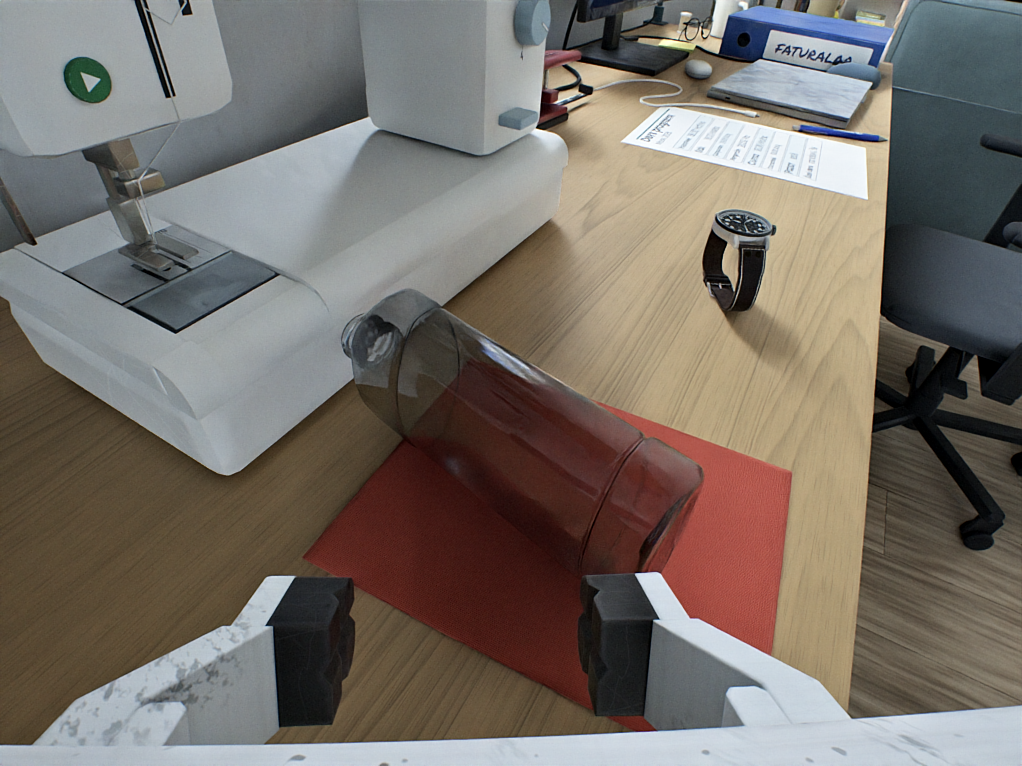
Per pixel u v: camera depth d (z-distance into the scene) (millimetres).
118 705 61
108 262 272
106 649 206
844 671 220
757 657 75
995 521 1070
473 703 203
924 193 1761
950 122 1624
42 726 185
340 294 281
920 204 1784
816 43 1080
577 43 1231
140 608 219
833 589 247
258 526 251
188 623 216
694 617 232
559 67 974
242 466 264
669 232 507
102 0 169
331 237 305
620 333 383
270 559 240
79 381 286
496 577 240
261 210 324
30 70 159
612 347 371
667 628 83
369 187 358
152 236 258
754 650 77
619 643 86
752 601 239
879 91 1035
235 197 335
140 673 67
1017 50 1460
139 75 186
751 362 369
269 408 264
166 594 224
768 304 425
